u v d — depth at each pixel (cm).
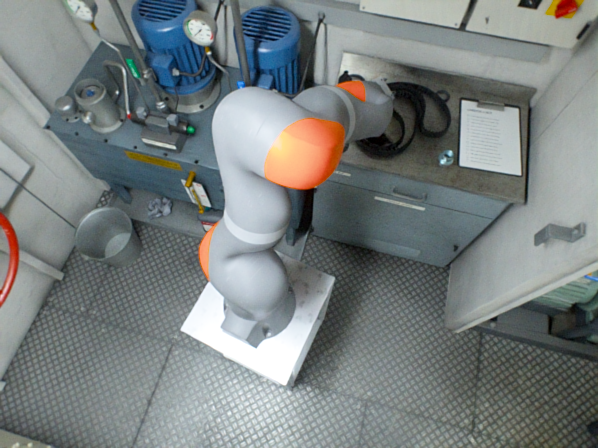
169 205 225.6
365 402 185.5
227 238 82.9
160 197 231.2
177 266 214.0
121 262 205.5
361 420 182.3
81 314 203.5
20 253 174.7
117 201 230.3
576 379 189.0
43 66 171.4
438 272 211.6
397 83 152.6
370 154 141.9
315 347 196.1
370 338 197.7
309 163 61.9
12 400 186.7
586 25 106.2
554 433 179.5
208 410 184.4
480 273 166.7
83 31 185.5
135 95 170.9
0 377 190.1
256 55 127.7
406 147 141.9
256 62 130.5
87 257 190.0
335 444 178.3
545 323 190.2
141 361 193.7
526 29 112.1
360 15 134.6
